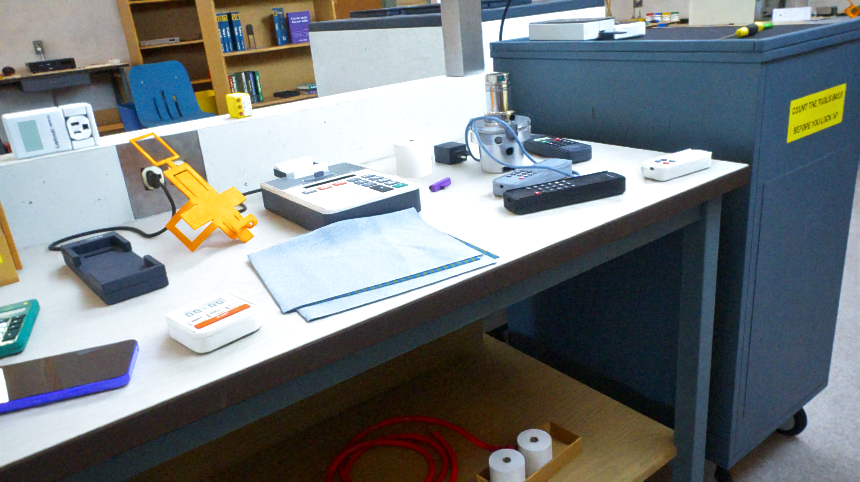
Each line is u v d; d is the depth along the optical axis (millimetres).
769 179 1085
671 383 1300
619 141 1238
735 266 1114
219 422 590
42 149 914
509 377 1431
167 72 4430
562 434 1204
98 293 713
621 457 1159
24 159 903
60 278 791
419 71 1671
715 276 1050
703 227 1003
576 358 1508
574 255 776
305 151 1137
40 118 905
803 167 1147
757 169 1055
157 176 967
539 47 1329
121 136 1016
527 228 805
